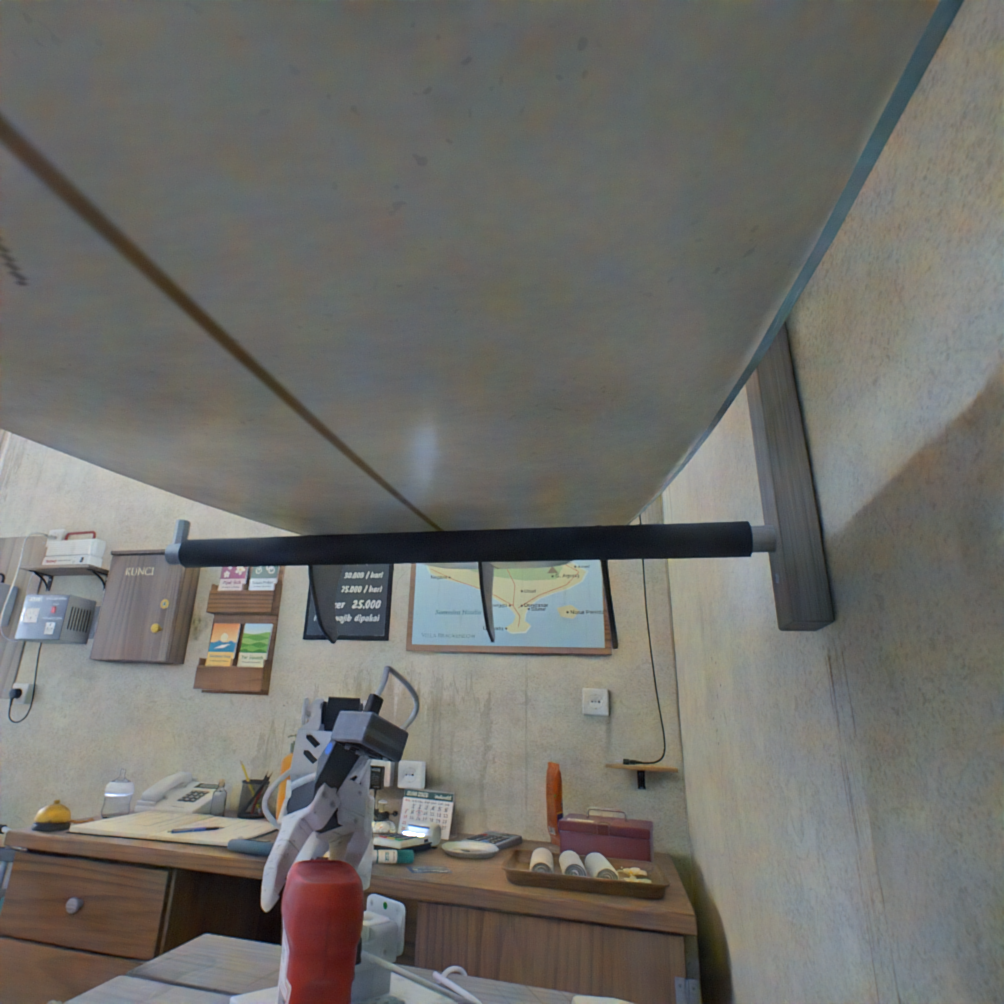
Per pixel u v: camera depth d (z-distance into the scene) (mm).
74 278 239
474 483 460
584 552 560
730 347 283
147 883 1353
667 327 262
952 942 332
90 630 2315
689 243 214
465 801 1778
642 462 419
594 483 459
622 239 211
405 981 633
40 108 169
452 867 1322
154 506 2433
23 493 2644
